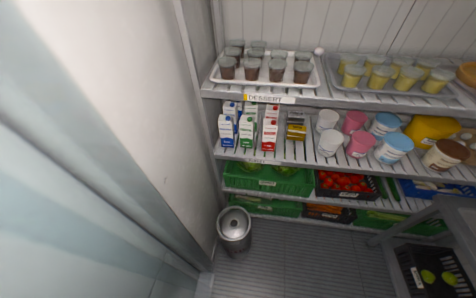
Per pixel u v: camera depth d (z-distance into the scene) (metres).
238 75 0.790
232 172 1.432
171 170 0.679
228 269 1.521
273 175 1.414
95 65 0.347
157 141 0.572
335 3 0.827
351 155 1.012
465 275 1.177
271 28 0.933
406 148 0.893
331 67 0.839
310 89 0.724
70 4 0.295
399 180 1.377
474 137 1.117
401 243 1.452
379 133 1.057
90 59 0.336
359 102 0.680
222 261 1.559
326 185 1.295
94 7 0.334
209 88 0.729
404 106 0.668
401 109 0.679
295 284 1.455
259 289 1.435
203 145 1.009
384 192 1.287
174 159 0.694
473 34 0.845
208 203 1.229
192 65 0.657
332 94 0.703
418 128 1.013
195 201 0.971
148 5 0.472
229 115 0.955
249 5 0.874
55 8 0.275
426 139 1.006
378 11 0.829
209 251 1.391
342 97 0.687
